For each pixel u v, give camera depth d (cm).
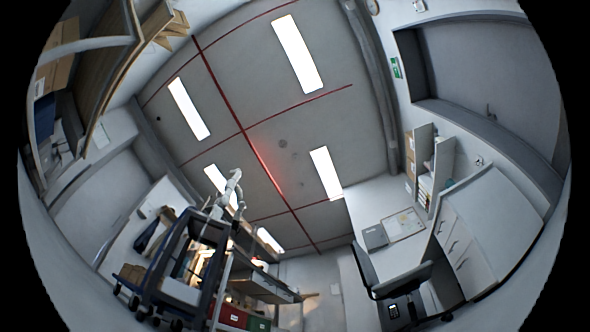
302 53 203.5
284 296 174.4
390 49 159.8
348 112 249.1
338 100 240.2
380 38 165.7
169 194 278.4
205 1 112.3
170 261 237.3
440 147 119.0
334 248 428.3
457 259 62.5
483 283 31.8
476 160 88.2
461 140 105.3
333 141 275.0
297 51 202.1
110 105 158.6
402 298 100.6
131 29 41.4
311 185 321.4
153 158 273.0
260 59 210.6
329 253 421.7
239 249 209.9
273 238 409.1
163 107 240.9
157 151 265.1
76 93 50.6
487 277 30.1
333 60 209.5
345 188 319.4
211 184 326.4
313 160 289.9
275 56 208.6
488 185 60.1
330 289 332.5
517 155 42.5
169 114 248.6
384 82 220.2
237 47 199.6
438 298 97.7
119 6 28.2
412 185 211.7
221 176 311.3
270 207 353.2
